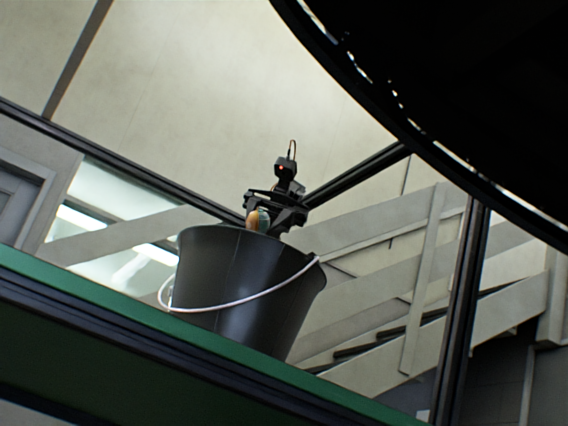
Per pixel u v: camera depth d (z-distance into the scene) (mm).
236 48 4540
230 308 1320
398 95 1133
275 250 1359
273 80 4603
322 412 1224
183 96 4261
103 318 1082
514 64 998
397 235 4711
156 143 4090
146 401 1724
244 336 1313
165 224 3941
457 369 1377
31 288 1044
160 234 3911
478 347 4339
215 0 4571
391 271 3447
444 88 1322
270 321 1341
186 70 4322
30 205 3714
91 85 4006
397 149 1960
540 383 3794
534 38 992
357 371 3191
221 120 4336
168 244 3953
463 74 1028
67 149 3836
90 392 1831
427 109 1180
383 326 4413
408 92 1155
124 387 1635
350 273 4438
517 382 3925
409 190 4871
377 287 3382
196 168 4163
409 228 4736
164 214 3956
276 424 1539
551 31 1013
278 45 4704
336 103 4792
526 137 1069
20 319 1303
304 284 1400
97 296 1077
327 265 4391
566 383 3640
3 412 3331
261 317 1332
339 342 4275
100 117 3977
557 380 3701
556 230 1267
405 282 3467
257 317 1328
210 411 1613
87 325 1068
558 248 1196
